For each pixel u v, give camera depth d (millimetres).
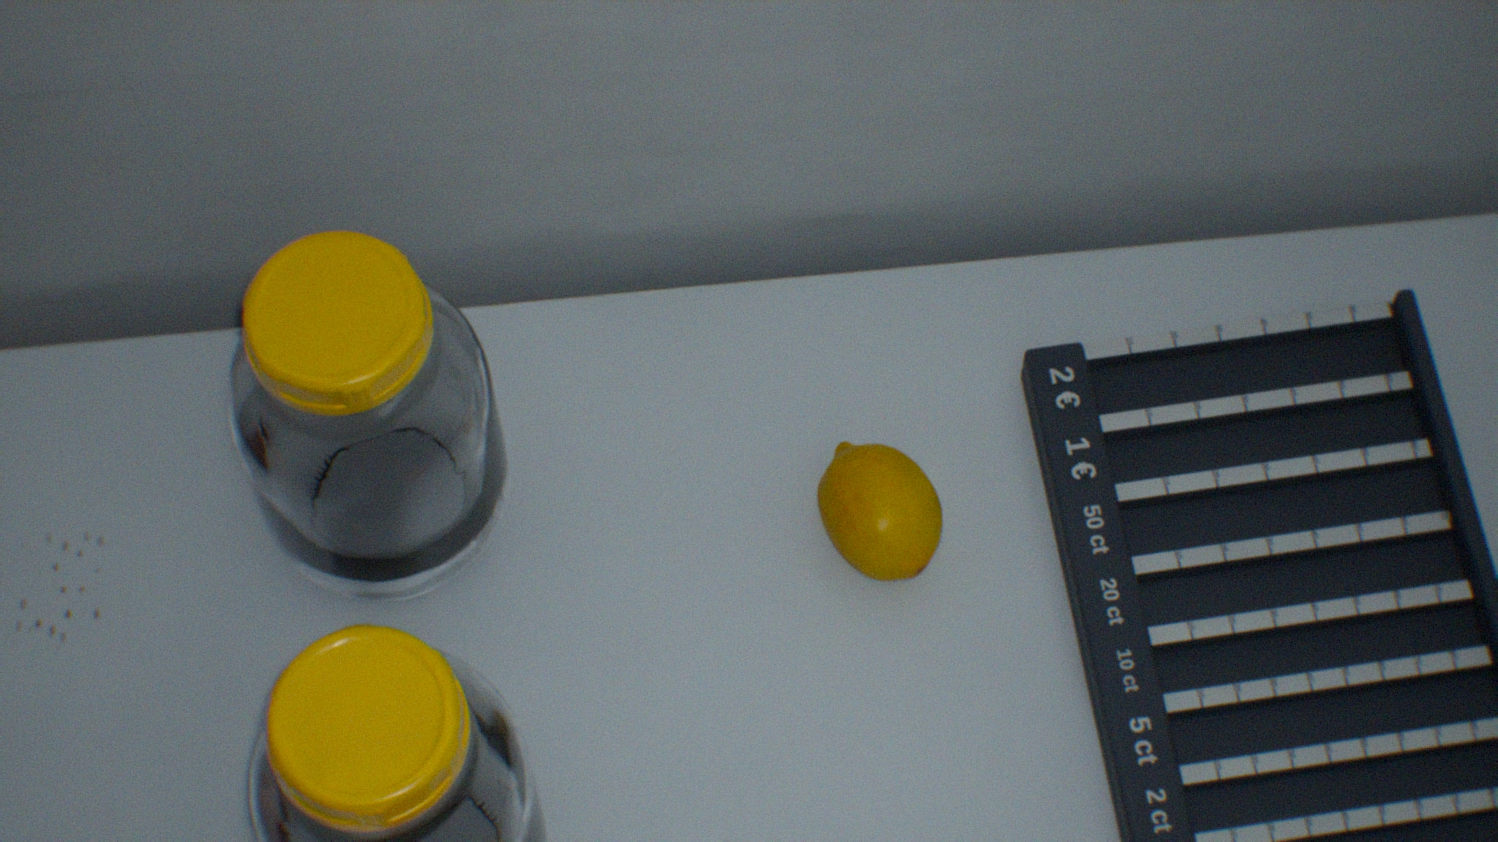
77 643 1250
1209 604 1244
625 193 1297
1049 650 1247
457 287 1362
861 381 1308
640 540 1272
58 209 1259
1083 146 1301
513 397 1305
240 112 1202
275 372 1093
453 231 1313
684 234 1338
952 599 1258
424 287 1124
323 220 1291
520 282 1364
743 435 1296
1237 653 1233
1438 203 1387
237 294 1346
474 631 1252
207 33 1147
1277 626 1226
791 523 1275
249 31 1148
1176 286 1330
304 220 1290
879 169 1301
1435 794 1203
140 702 1238
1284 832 1183
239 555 1269
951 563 1266
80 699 1238
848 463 1237
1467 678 1227
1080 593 1229
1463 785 1205
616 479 1286
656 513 1278
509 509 1279
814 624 1253
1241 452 1277
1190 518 1263
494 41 1173
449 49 1175
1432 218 1401
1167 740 1198
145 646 1250
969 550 1269
